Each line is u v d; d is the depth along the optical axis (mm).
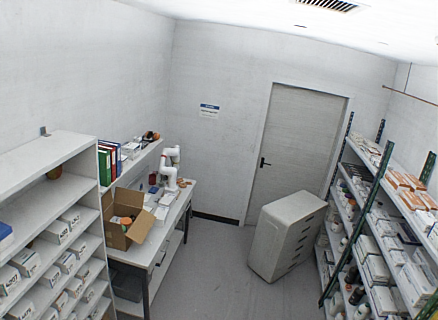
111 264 1923
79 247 1456
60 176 1476
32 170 996
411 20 849
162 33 2737
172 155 2697
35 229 1033
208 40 3053
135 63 2316
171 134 3559
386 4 759
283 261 2865
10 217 1058
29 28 1073
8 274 924
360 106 3024
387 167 2206
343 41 2264
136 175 2875
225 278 2934
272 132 3409
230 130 3409
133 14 2042
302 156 3454
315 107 3204
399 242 1726
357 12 985
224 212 3856
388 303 1552
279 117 3325
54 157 1134
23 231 1001
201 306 2529
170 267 2968
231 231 3760
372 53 2627
